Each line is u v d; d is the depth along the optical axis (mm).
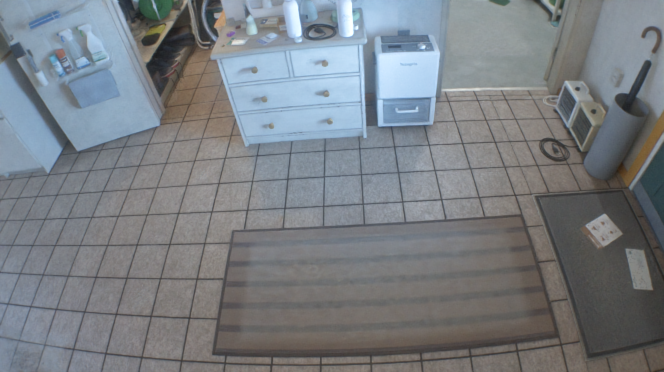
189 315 1688
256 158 2302
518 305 1552
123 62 2193
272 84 2021
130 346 1601
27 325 1688
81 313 1723
